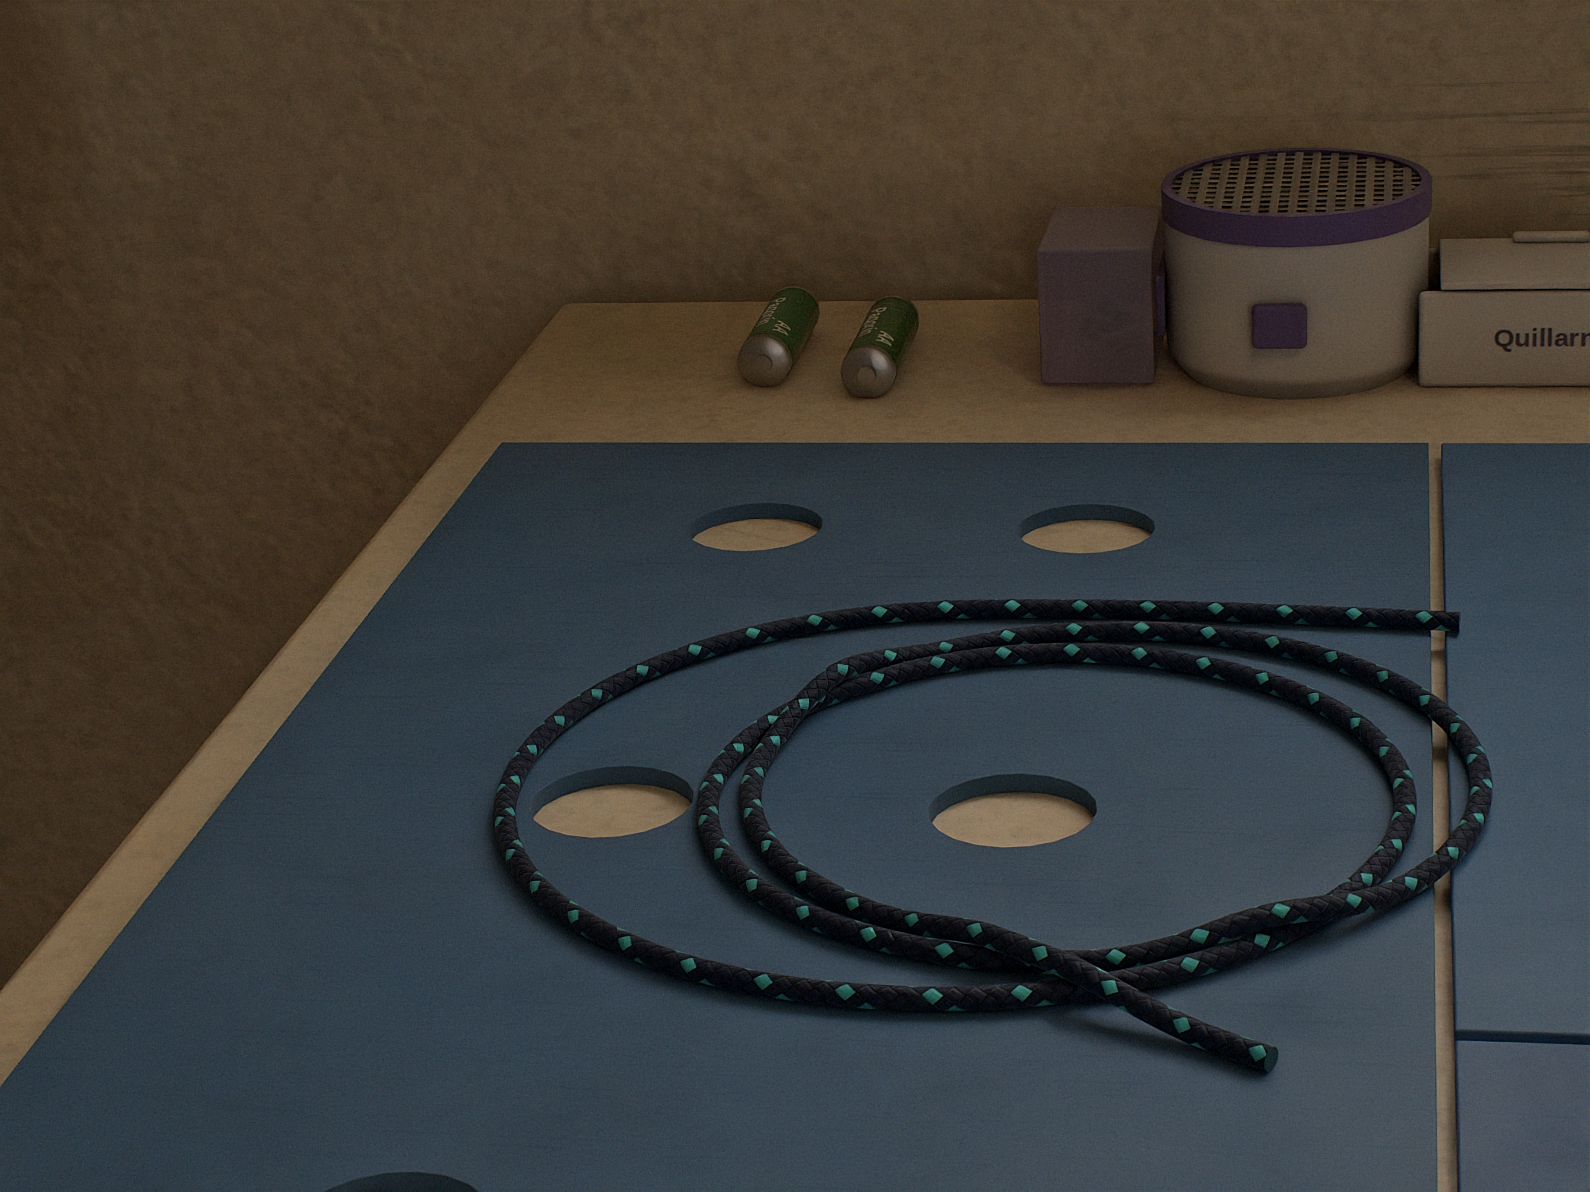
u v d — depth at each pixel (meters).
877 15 0.935
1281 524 0.742
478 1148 0.509
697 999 0.549
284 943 0.578
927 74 0.939
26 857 1.096
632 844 0.607
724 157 0.959
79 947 0.590
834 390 0.867
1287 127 0.926
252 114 0.980
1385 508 0.747
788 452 0.810
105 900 0.608
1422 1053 0.518
